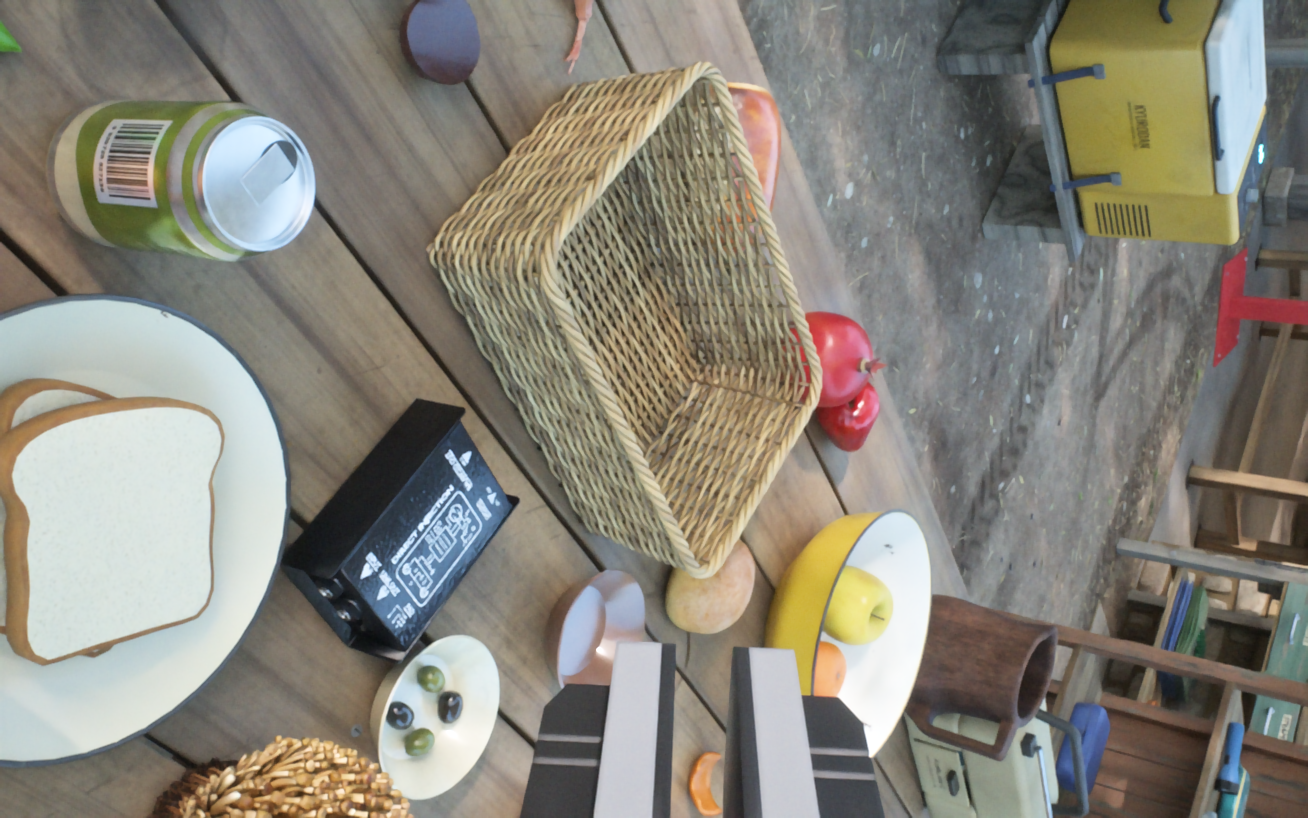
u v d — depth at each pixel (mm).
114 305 567
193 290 622
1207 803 2858
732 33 984
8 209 541
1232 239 3171
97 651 588
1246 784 2982
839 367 1074
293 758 629
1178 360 5767
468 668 812
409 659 757
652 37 900
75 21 553
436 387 771
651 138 843
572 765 121
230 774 604
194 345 607
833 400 1091
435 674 781
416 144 729
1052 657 1355
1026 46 2920
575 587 897
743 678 131
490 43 766
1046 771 1506
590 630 936
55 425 536
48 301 539
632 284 917
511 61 784
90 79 563
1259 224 6904
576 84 828
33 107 544
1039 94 3016
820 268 1161
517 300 712
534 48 799
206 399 624
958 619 1336
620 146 719
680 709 1069
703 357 998
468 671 813
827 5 2614
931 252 3248
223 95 620
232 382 628
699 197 868
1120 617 5560
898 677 1281
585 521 897
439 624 805
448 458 723
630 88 782
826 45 2636
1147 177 3129
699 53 951
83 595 561
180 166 491
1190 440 6231
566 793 117
